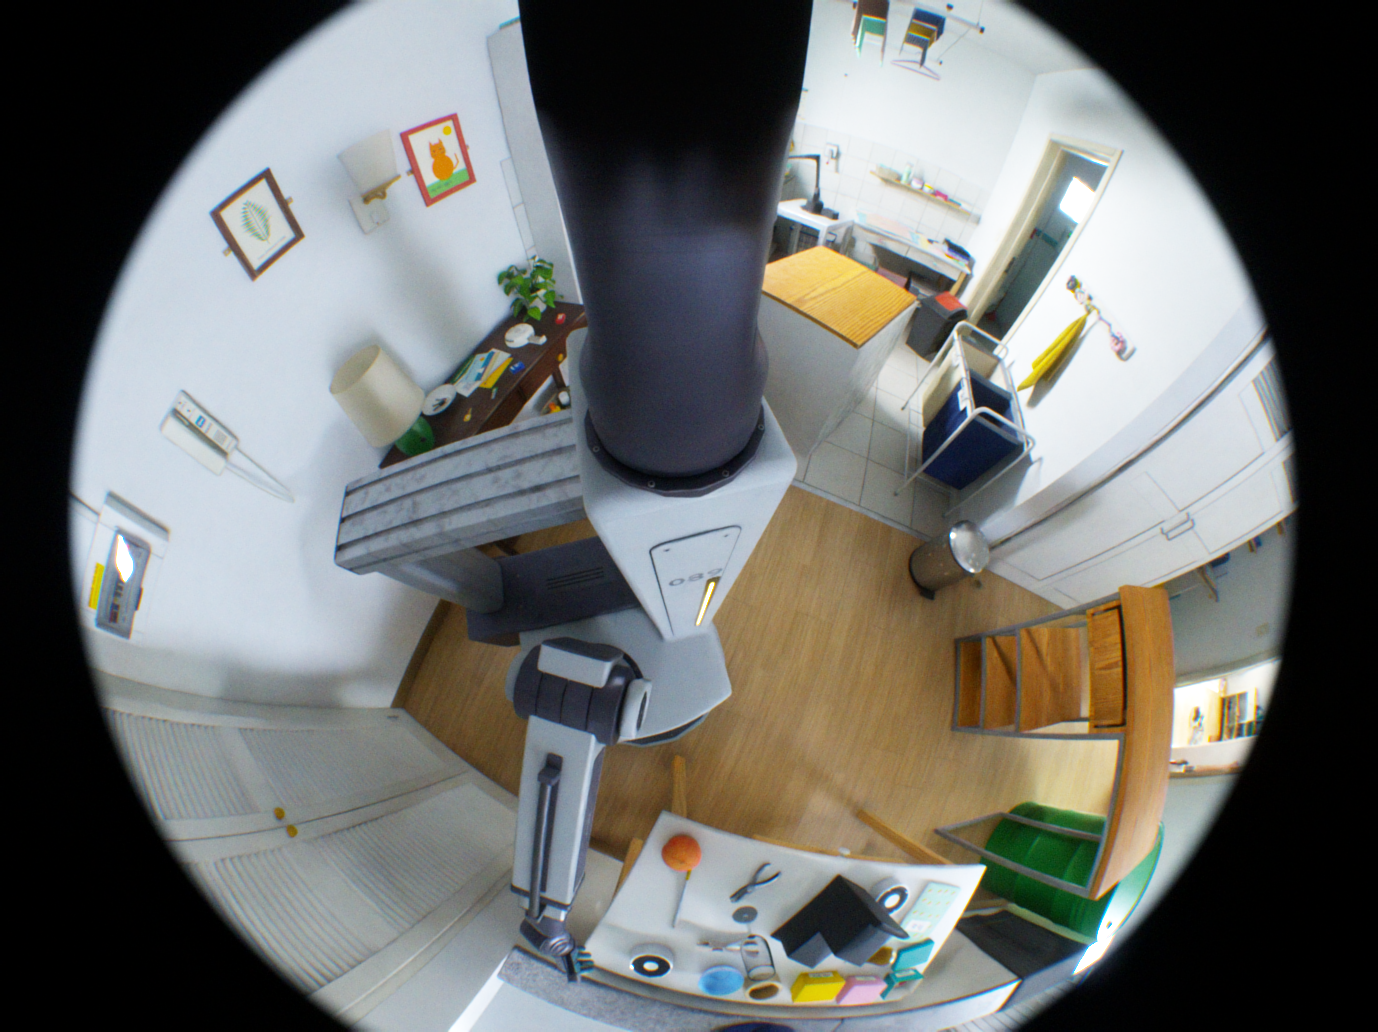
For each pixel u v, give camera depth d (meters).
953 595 1.505
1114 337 0.521
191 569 0.304
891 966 0.314
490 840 0.739
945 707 1.269
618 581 0.613
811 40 0.918
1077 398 0.794
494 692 1.329
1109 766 0.866
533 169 0.777
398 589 1.143
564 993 0.287
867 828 1.053
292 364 0.494
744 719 1.308
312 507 0.693
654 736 1.070
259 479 0.495
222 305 0.234
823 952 0.328
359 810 0.492
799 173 2.125
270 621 0.577
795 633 1.459
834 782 1.169
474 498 0.302
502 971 0.300
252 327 0.340
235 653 0.437
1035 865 0.534
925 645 1.407
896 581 1.547
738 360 0.075
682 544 0.155
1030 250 1.954
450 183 0.624
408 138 0.399
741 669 1.398
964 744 1.175
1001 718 1.003
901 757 1.189
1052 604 1.438
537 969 0.322
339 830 0.374
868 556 1.604
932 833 0.990
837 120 1.531
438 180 0.582
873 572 1.569
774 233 2.701
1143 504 0.629
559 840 0.323
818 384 1.418
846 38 0.797
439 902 0.378
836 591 1.534
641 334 0.064
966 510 1.535
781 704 1.331
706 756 1.243
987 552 1.209
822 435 1.721
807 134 1.752
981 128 0.963
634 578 0.190
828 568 1.581
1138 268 0.339
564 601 0.596
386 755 0.821
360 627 0.970
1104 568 0.986
